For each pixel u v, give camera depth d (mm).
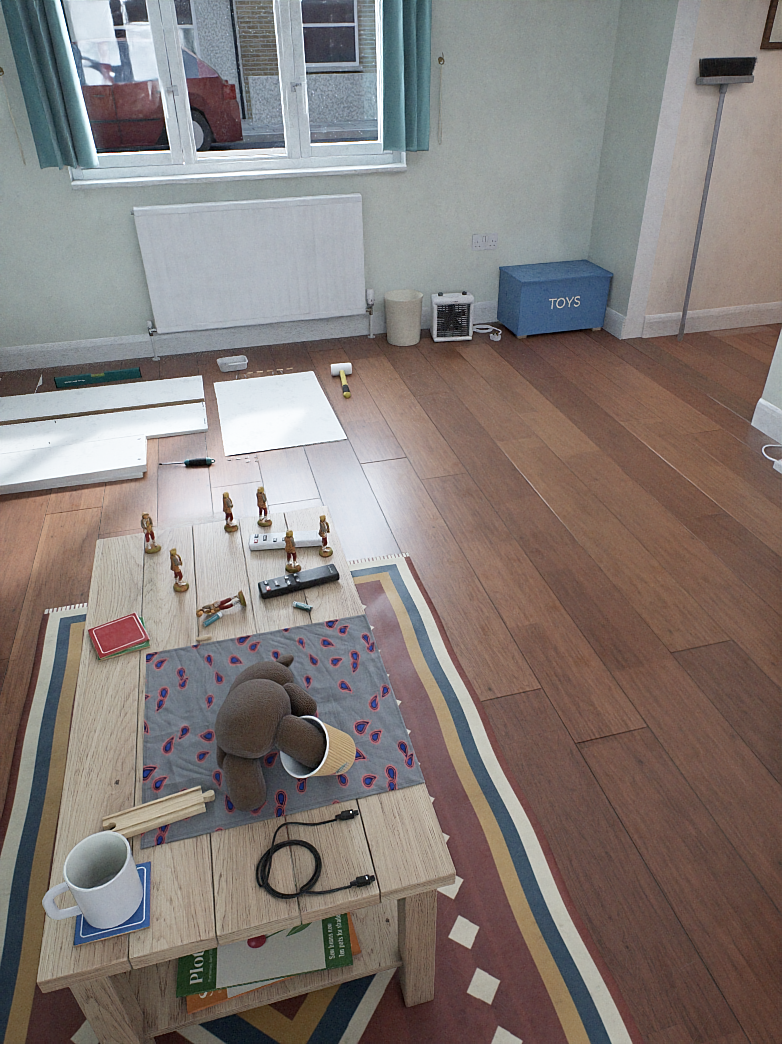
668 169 3533
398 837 1058
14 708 1825
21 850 1491
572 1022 1217
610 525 2468
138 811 1084
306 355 3843
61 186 3358
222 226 3549
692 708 1793
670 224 3689
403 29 3311
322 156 3641
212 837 1062
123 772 1159
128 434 3063
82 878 965
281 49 3363
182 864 1028
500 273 4082
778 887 1415
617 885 1422
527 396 3364
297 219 3616
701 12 3191
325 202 3604
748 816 1544
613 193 3849
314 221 3644
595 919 1368
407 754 1178
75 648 1989
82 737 1219
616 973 1289
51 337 3698
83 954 928
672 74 3300
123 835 1055
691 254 3809
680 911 1378
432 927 1118
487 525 2479
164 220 3468
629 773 1637
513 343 3949
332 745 1077
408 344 3938
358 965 1187
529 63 3581
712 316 4029
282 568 1602
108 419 3188
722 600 2133
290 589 1522
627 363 3684
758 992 1260
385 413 3233
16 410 3280
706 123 3459
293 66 3402
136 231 3537
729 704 1802
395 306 3818
